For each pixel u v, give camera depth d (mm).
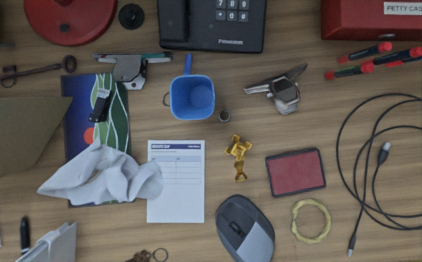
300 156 425
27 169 437
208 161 437
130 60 421
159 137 439
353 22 358
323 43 445
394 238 432
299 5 447
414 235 432
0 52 445
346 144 438
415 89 441
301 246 432
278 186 423
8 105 319
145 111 441
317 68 443
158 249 431
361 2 359
